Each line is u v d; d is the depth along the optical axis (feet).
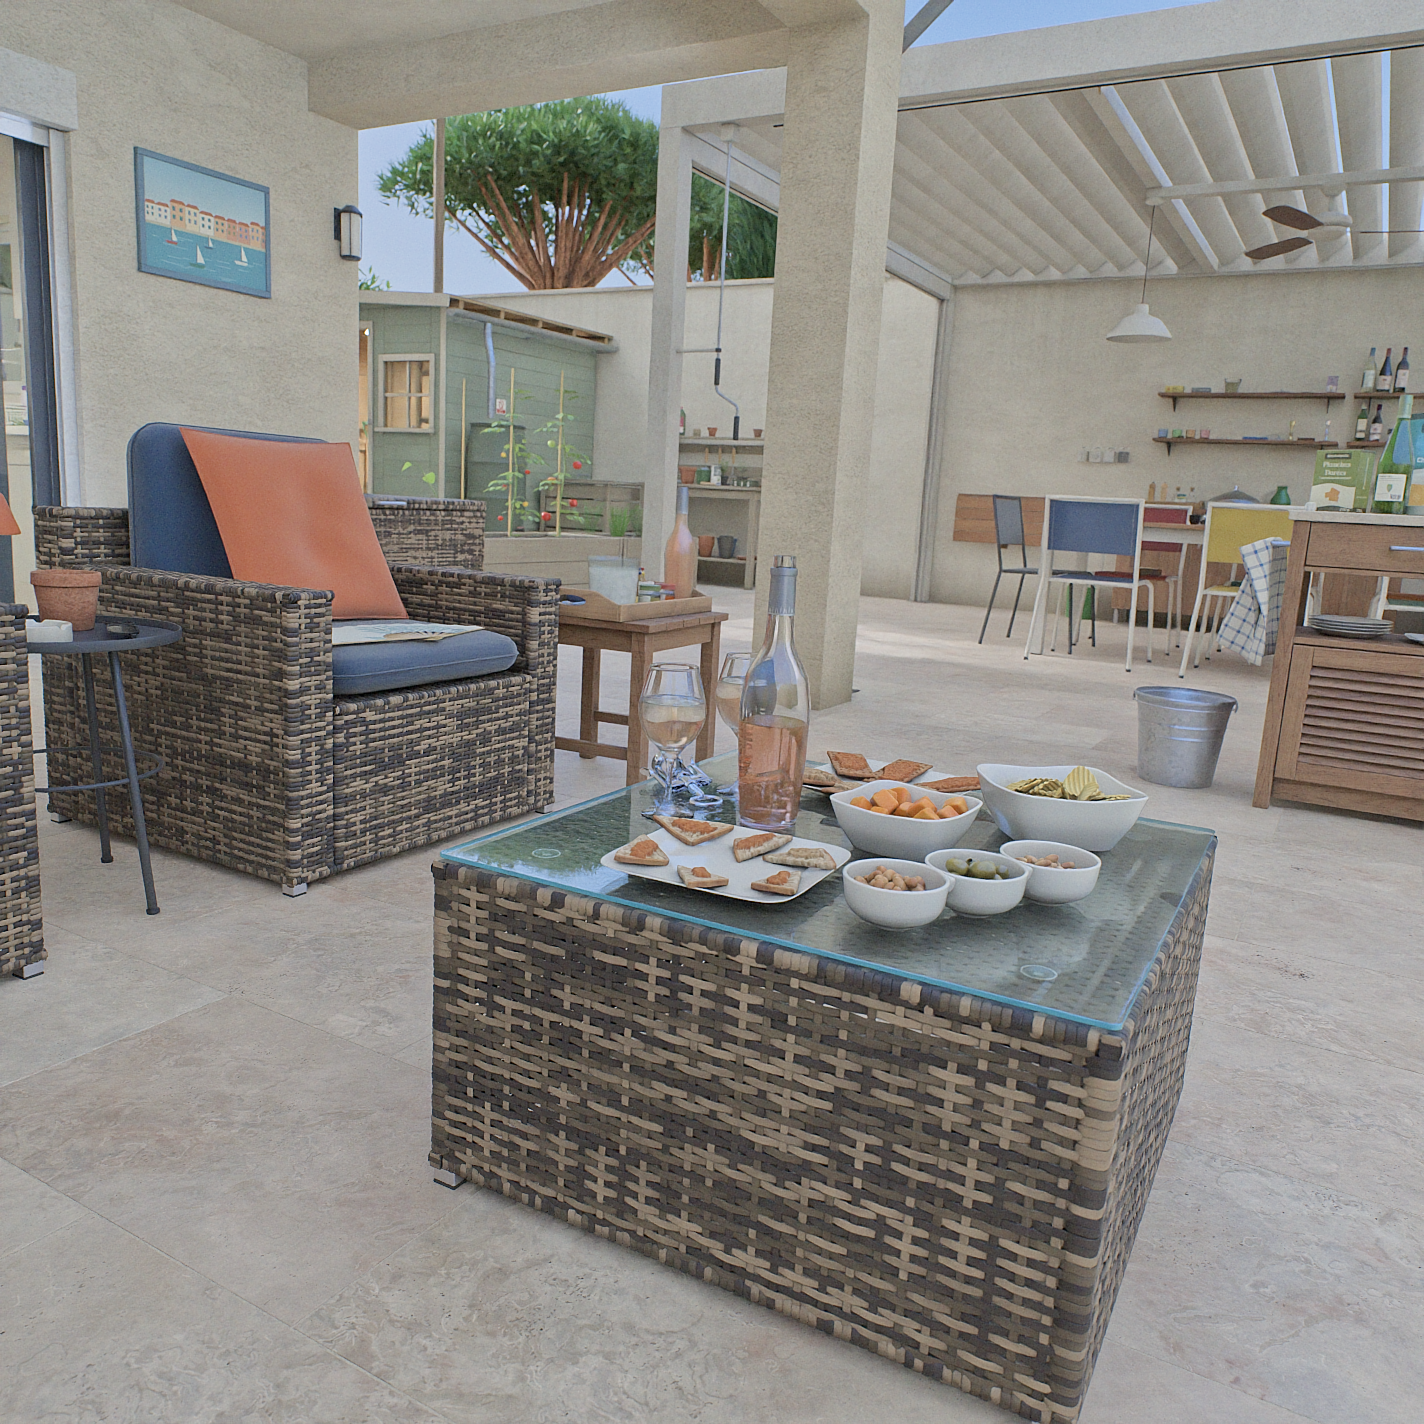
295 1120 4.434
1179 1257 3.900
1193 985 4.666
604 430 35.984
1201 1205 4.205
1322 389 26.051
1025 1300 3.034
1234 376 26.913
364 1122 4.447
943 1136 3.077
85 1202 3.872
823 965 3.191
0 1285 3.461
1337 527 9.633
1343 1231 4.096
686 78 14.645
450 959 3.885
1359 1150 4.641
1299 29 13.806
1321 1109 4.953
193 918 6.377
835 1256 3.302
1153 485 27.427
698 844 4.035
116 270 14.656
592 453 36.034
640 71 14.491
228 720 6.832
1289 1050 5.498
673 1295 3.578
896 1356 3.242
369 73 16.091
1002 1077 2.981
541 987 3.713
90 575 6.515
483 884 3.768
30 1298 3.414
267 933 6.224
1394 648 9.558
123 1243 3.679
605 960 3.560
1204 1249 3.951
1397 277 25.061
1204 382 27.250
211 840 7.067
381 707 7.150
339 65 16.349
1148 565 26.927
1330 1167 4.505
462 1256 3.705
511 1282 3.597
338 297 17.716
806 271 13.214
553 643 8.577
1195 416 27.444
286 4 14.656
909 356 30.763
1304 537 9.766
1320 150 18.606
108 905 6.498
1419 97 16.147
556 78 14.900
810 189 13.060
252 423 16.703
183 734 7.072
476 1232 3.828
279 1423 3.013
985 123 17.747
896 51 13.163
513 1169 3.879
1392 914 7.561
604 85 15.059
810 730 12.635
